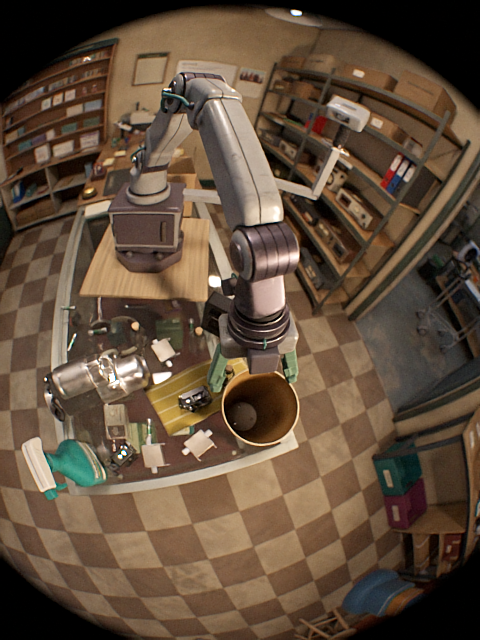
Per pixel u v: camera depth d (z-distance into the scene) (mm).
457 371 1643
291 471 1351
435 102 370
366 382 1802
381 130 871
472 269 2259
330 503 1257
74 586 475
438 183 881
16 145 1001
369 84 651
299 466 1376
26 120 809
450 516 711
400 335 2186
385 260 1537
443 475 1047
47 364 1320
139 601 596
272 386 495
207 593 768
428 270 2847
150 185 490
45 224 1957
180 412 529
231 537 1057
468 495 558
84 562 677
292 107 1849
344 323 2061
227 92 140
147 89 1292
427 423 1303
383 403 1734
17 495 755
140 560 834
